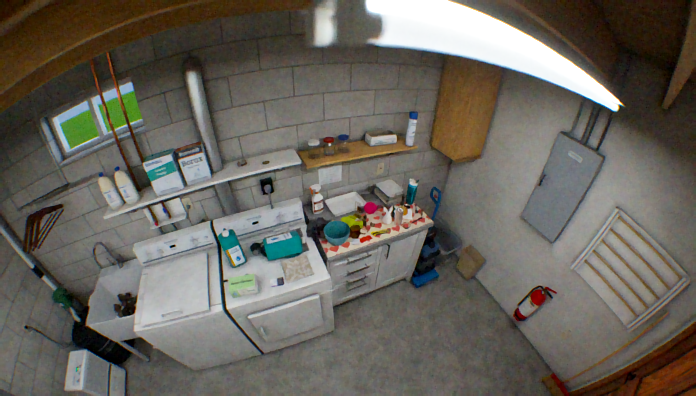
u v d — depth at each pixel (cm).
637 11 22.7
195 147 117.5
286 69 128.0
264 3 71.4
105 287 138.2
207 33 94.4
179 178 120.5
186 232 148.4
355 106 163.4
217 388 155.1
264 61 119.3
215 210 166.8
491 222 213.2
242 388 158.9
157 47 85.2
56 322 102.1
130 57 80.0
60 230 103.8
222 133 135.8
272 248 143.7
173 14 58.0
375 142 173.9
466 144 184.6
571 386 129.2
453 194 256.4
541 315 168.1
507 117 164.0
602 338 106.8
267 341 162.7
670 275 57.9
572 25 40.8
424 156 223.8
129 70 84.0
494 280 222.7
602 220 107.3
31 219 65.1
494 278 222.3
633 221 83.7
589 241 119.4
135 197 113.3
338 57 135.3
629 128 75.0
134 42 76.3
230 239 136.5
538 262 167.7
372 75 152.3
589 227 118.2
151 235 151.3
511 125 163.1
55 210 88.6
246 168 141.5
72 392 76.6
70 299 111.5
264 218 169.4
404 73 159.9
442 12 14.6
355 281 190.9
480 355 180.6
